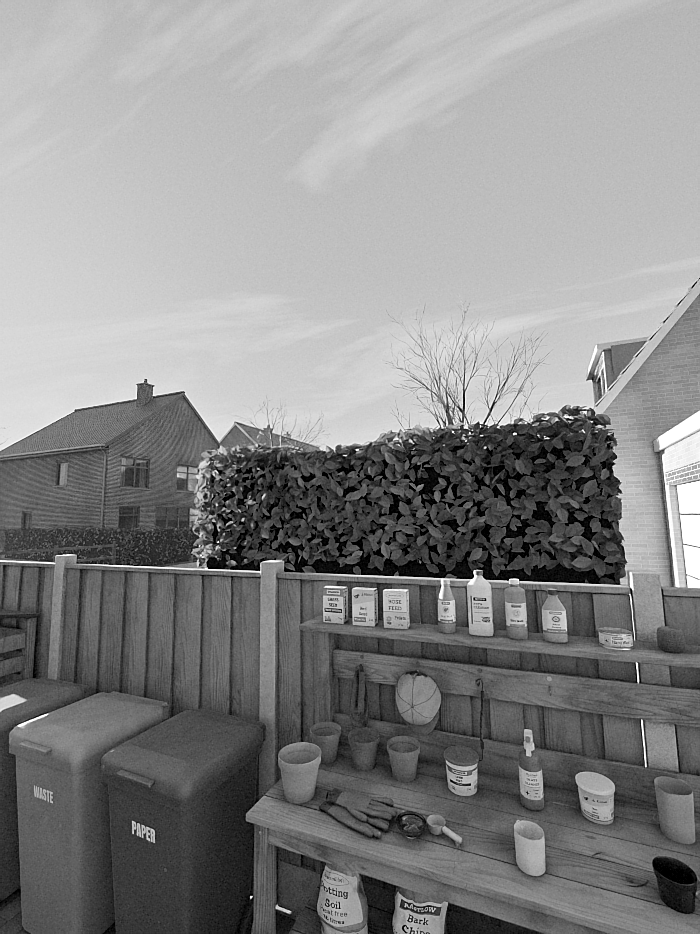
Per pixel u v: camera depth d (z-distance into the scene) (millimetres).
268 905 1431
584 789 1415
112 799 1695
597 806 1392
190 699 2322
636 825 1378
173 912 1543
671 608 1540
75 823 1774
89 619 2690
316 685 2044
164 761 1646
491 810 1464
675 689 1472
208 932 1615
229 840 1729
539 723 1680
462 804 1498
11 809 2070
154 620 2504
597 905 1098
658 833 1341
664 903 1098
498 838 1336
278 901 2006
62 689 2368
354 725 1870
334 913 1527
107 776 1688
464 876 1196
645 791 1474
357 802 1466
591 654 1429
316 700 2036
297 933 1580
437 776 1663
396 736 1745
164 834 1573
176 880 1542
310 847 1391
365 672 1907
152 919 1586
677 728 1496
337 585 2065
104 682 2583
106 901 1876
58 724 1949
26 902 1871
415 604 1902
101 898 1855
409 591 1918
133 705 2142
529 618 1734
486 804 1495
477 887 1169
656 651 1419
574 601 1678
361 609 1838
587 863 1232
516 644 1527
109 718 2003
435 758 1753
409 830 1364
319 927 1602
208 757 1677
